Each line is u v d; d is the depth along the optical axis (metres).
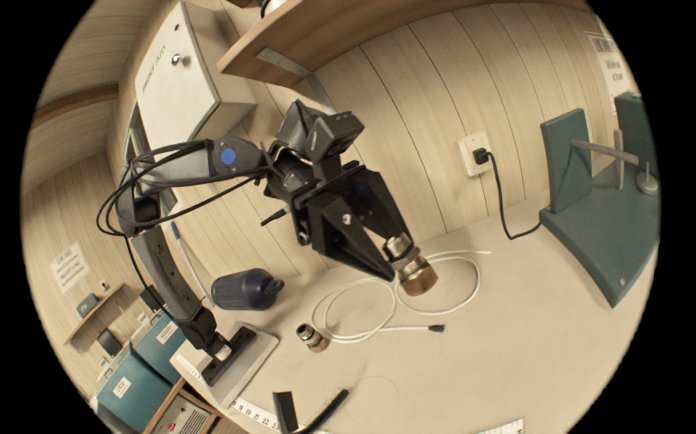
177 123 0.335
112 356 0.372
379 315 0.315
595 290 0.075
